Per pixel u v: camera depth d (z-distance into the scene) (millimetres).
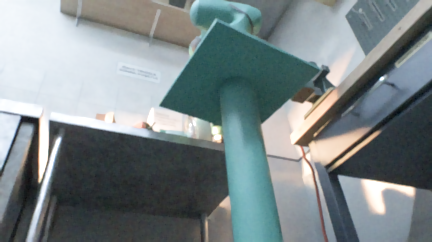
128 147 1162
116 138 1117
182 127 1863
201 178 1368
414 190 1411
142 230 1541
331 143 1031
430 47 778
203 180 1382
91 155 1186
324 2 2176
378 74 909
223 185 1428
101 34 2226
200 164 1281
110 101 1909
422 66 788
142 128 1137
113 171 1281
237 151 773
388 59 880
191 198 1507
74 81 1896
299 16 2576
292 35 2619
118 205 1517
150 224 1573
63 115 1049
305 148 2175
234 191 725
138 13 2240
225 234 1692
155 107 2013
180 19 2298
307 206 2014
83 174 1285
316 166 1097
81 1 2141
